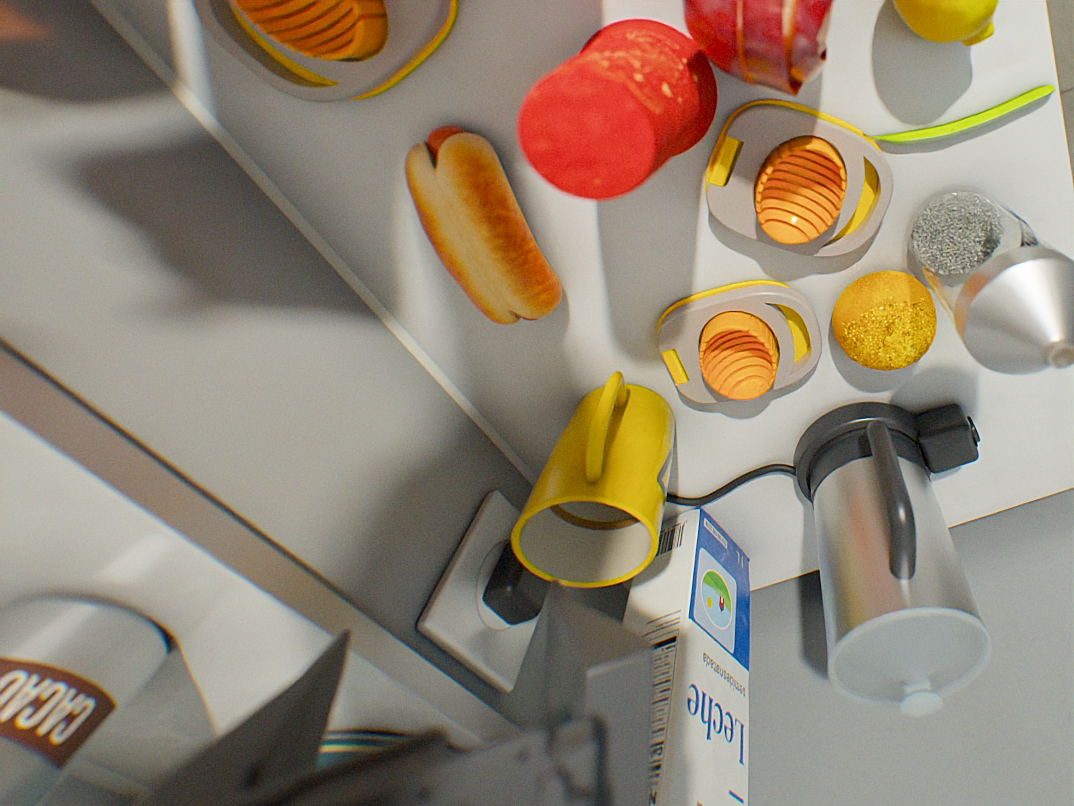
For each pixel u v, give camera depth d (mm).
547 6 260
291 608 225
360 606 254
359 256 307
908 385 386
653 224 314
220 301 245
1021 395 401
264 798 109
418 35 247
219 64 258
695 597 359
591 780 129
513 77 273
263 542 224
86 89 226
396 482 293
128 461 195
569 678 161
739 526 436
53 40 222
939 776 349
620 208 308
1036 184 326
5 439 176
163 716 248
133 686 210
